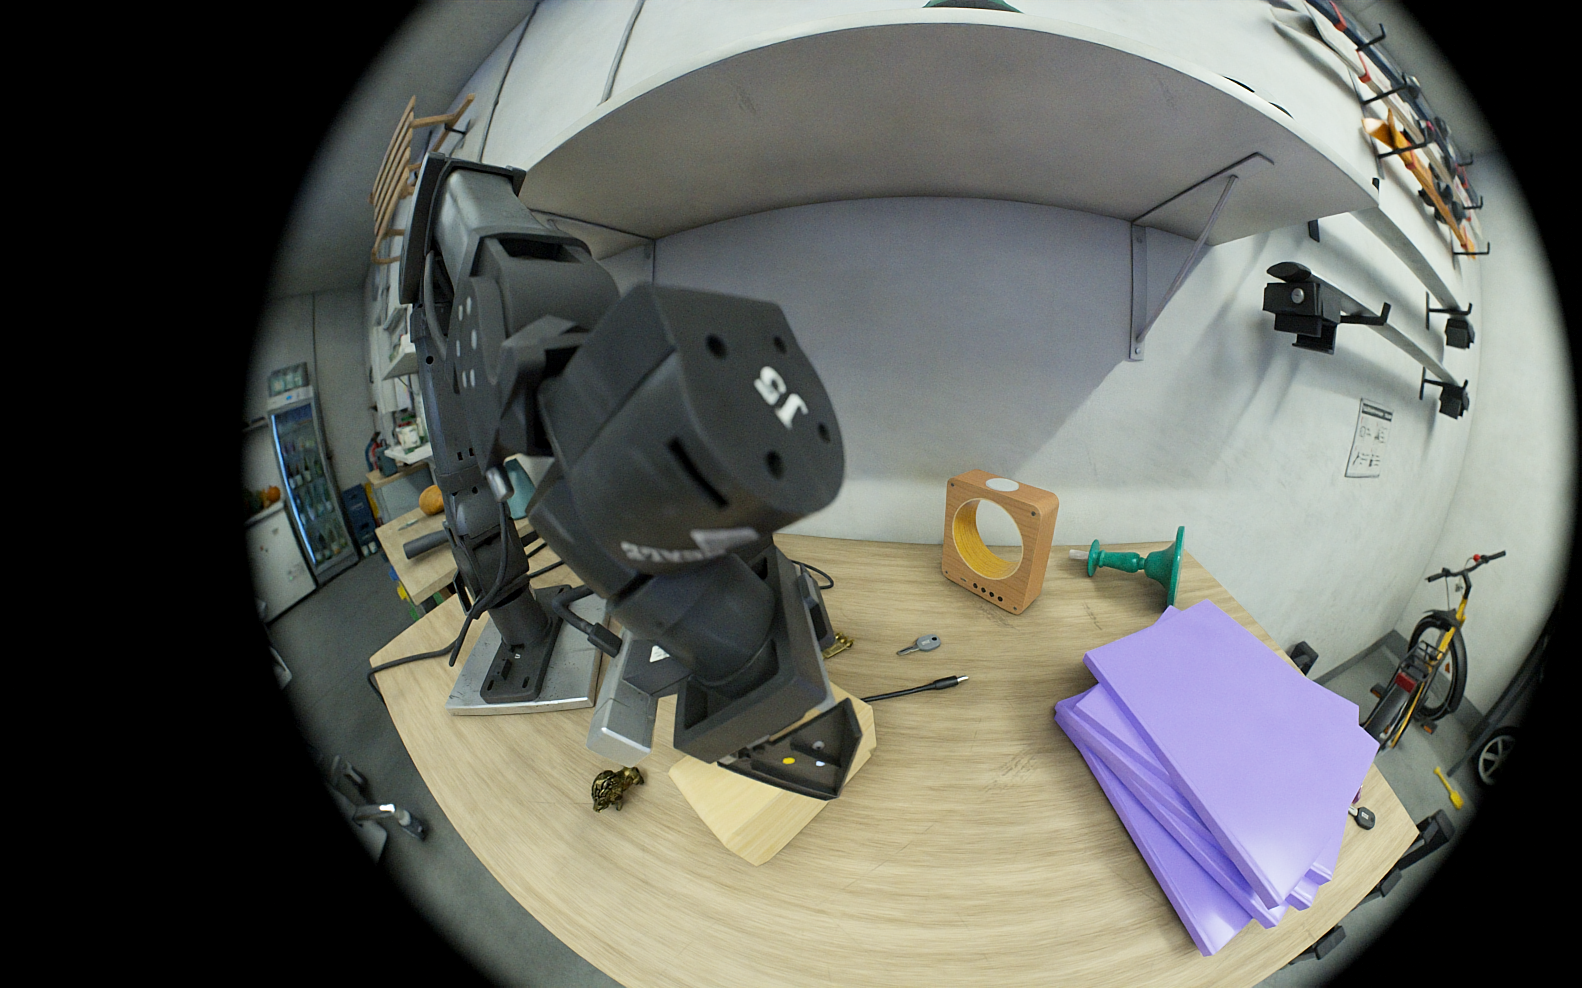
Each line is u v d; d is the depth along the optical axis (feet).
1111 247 1.241
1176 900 0.191
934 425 1.551
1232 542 1.611
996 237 1.286
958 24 0.341
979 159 0.904
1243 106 0.303
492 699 0.406
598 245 1.166
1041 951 0.194
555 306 0.241
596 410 0.197
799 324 1.458
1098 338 1.374
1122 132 0.593
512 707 0.442
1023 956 0.192
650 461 0.189
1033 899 0.306
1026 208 1.231
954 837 0.465
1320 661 2.007
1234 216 0.797
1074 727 0.613
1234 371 1.327
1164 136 0.544
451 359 0.201
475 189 0.198
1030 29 0.328
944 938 0.248
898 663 0.979
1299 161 0.349
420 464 2.088
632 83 0.985
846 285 1.395
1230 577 1.688
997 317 1.391
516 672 0.525
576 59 0.802
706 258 1.377
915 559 1.552
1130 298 1.301
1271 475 1.461
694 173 0.829
